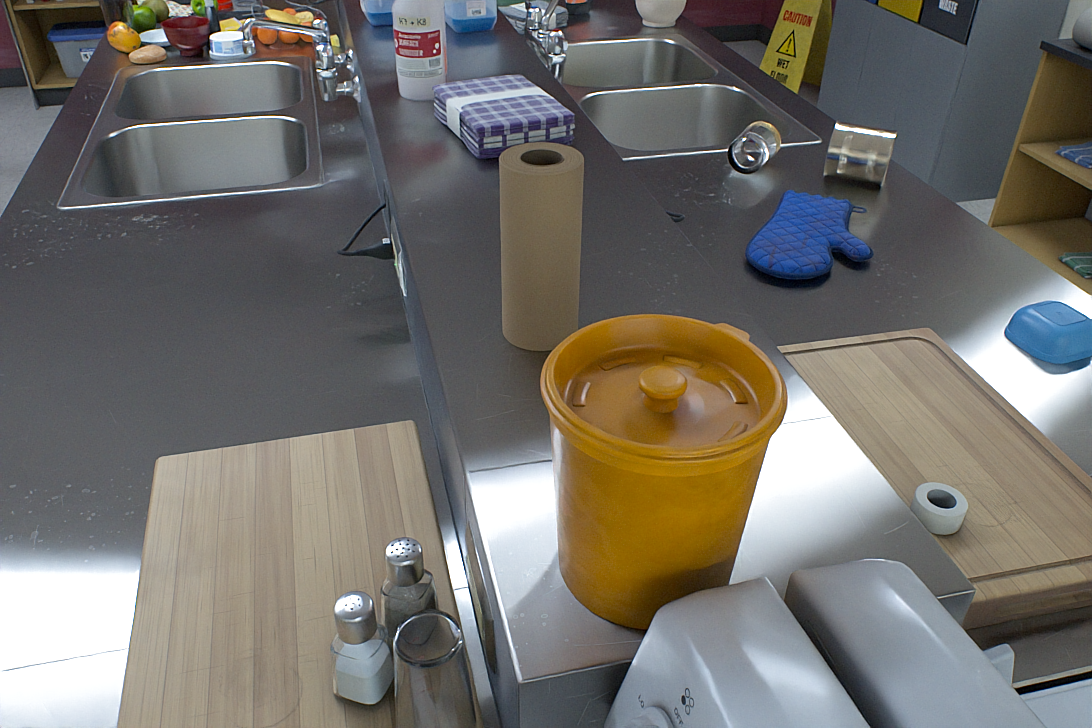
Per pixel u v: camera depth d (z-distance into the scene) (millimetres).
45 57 4804
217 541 865
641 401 618
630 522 587
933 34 3540
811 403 878
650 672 582
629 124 2146
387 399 1122
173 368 1174
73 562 899
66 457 1029
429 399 1078
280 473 945
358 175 1692
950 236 1500
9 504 965
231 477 939
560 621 660
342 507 904
